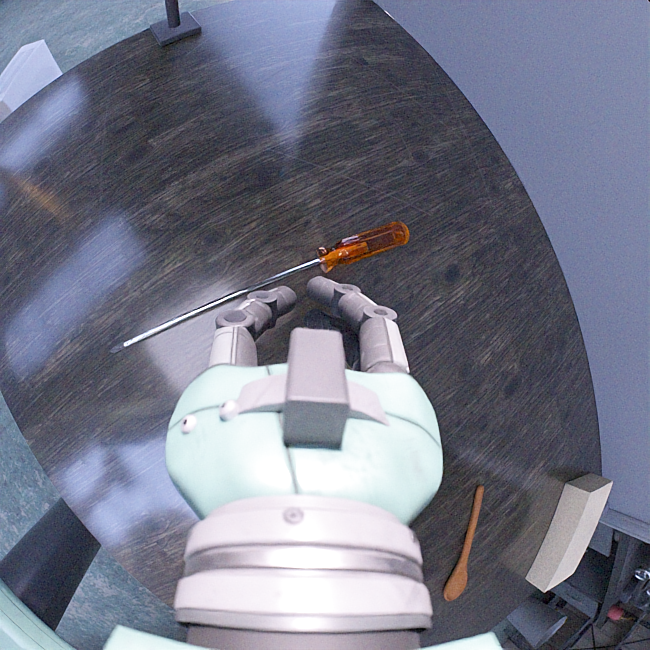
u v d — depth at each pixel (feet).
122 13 2.730
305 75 0.988
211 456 0.240
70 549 1.310
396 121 1.073
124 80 0.813
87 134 0.792
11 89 1.632
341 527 0.168
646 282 0.828
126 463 0.840
